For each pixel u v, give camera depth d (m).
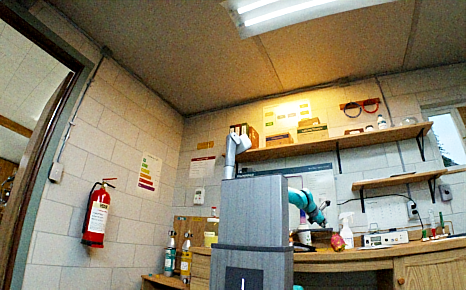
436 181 1.172
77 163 1.275
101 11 1.252
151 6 1.258
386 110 1.544
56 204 1.085
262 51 1.606
